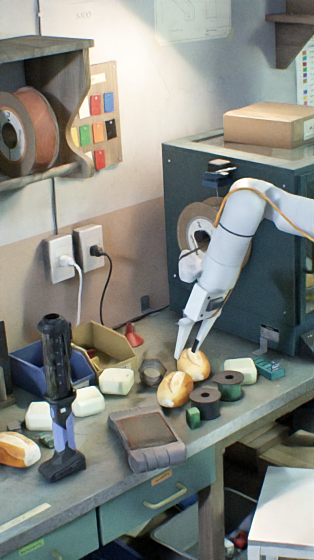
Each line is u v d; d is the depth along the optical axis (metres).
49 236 2.459
